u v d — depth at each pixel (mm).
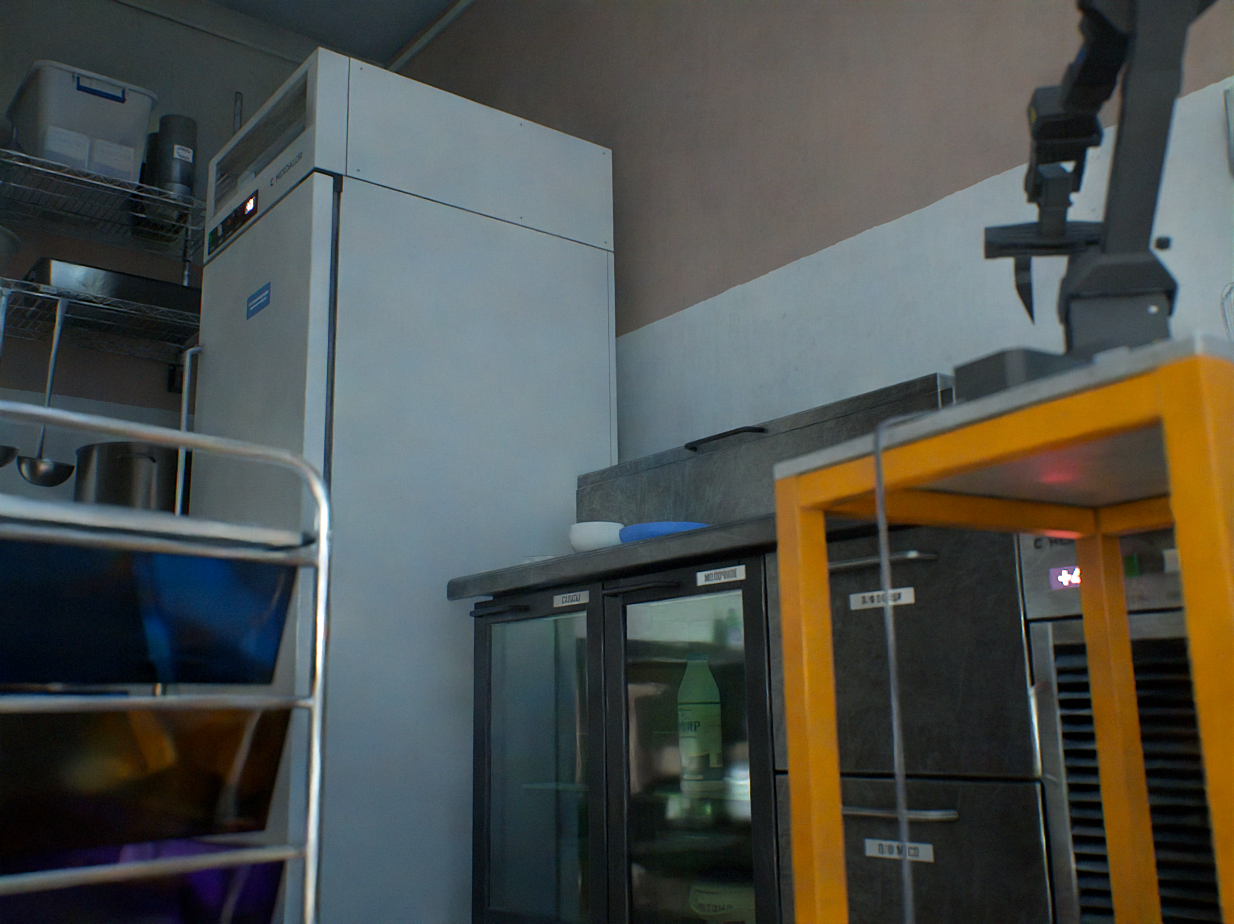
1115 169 1066
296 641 2451
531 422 2922
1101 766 1352
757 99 3007
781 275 2863
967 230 2446
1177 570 1364
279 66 4541
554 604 2344
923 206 2544
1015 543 1544
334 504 2557
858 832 1689
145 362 4021
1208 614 780
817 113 2831
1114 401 860
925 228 2533
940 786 1591
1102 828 1416
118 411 3937
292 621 2476
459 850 2595
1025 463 1145
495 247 2950
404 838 2520
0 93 3889
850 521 1700
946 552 1626
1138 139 1045
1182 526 802
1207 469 790
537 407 2942
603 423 3065
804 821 1115
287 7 4448
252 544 1231
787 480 1184
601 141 3537
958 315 2438
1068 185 1332
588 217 3160
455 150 2927
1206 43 2091
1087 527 1378
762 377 2873
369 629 2556
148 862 987
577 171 3165
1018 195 2358
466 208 2916
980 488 1267
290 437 2601
